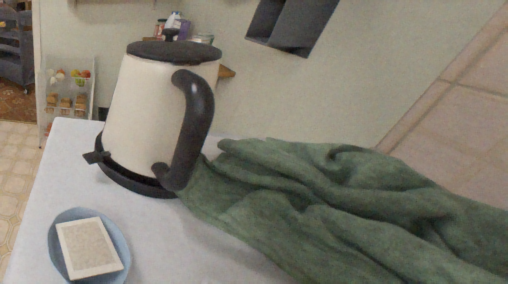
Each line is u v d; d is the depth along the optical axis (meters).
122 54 1.582
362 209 0.262
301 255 0.246
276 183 0.300
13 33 2.969
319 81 0.501
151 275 0.242
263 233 0.258
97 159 0.355
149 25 1.448
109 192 0.343
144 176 0.330
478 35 0.296
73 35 1.619
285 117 0.578
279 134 0.592
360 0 0.436
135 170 0.335
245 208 0.276
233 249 0.260
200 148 0.227
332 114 0.469
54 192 0.349
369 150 0.322
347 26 0.454
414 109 0.348
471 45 0.300
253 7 0.727
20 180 1.517
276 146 0.382
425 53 0.346
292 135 0.555
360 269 0.218
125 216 0.306
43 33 1.676
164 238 0.276
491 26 0.287
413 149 0.346
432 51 0.339
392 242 0.219
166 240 0.274
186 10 1.250
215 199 0.313
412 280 0.205
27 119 2.249
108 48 1.590
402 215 0.248
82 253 0.242
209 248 0.263
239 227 0.265
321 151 0.331
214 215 0.295
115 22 1.498
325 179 0.305
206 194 0.318
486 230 0.226
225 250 0.260
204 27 1.034
